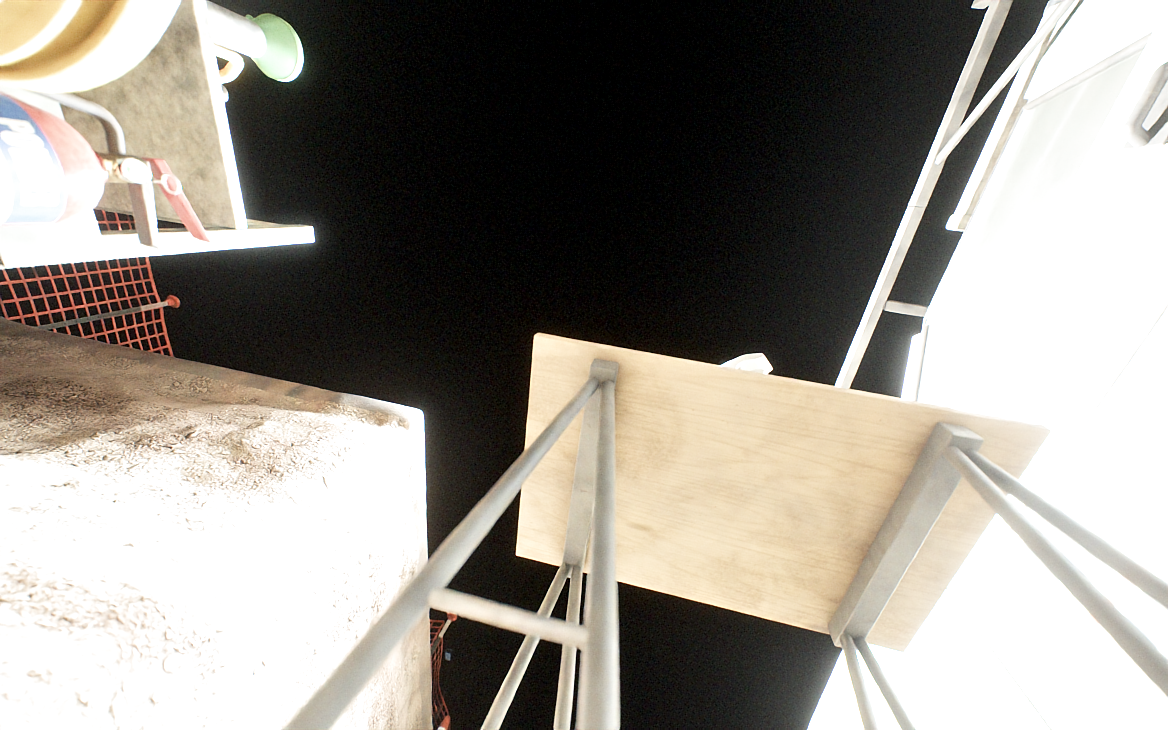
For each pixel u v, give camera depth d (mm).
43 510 695
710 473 739
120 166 494
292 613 892
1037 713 805
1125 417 750
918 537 665
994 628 915
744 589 820
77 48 234
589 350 696
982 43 1407
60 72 236
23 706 403
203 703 579
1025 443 619
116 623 523
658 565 839
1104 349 800
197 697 570
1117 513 733
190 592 612
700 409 697
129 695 486
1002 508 478
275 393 1462
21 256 508
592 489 751
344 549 1098
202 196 746
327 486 1035
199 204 753
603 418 548
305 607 952
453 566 314
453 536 333
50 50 231
